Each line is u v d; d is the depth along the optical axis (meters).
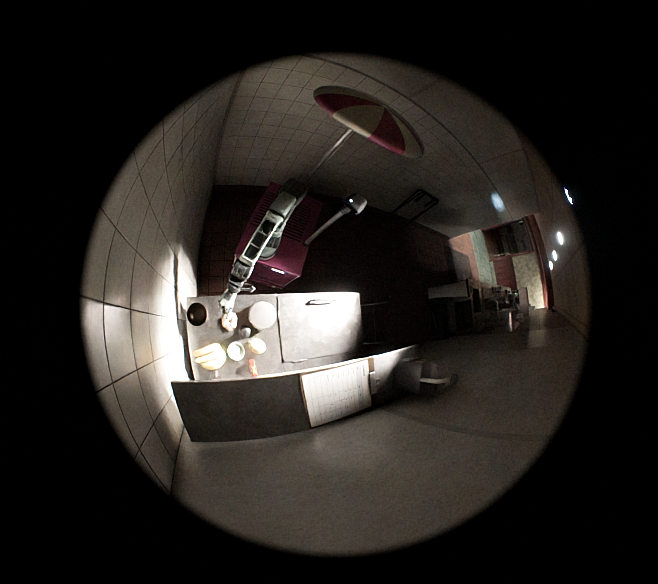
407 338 1.726
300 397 0.656
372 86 0.620
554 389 0.319
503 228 7.831
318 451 0.499
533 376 0.542
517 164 0.957
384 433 0.577
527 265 4.299
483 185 1.693
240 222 1.870
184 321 0.967
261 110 0.780
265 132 1.060
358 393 0.770
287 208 0.760
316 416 0.670
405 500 0.227
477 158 1.216
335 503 0.252
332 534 0.144
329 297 1.292
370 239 2.724
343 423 0.695
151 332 0.423
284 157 1.467
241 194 1.877
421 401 0.785
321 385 0.697
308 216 1.579
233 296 0.813
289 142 1.263
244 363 1.001
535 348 0.885
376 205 2.614
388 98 0.736
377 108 0.450
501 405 0.482
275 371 1.083
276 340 1.110
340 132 1.199
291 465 0.415
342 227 2.511
